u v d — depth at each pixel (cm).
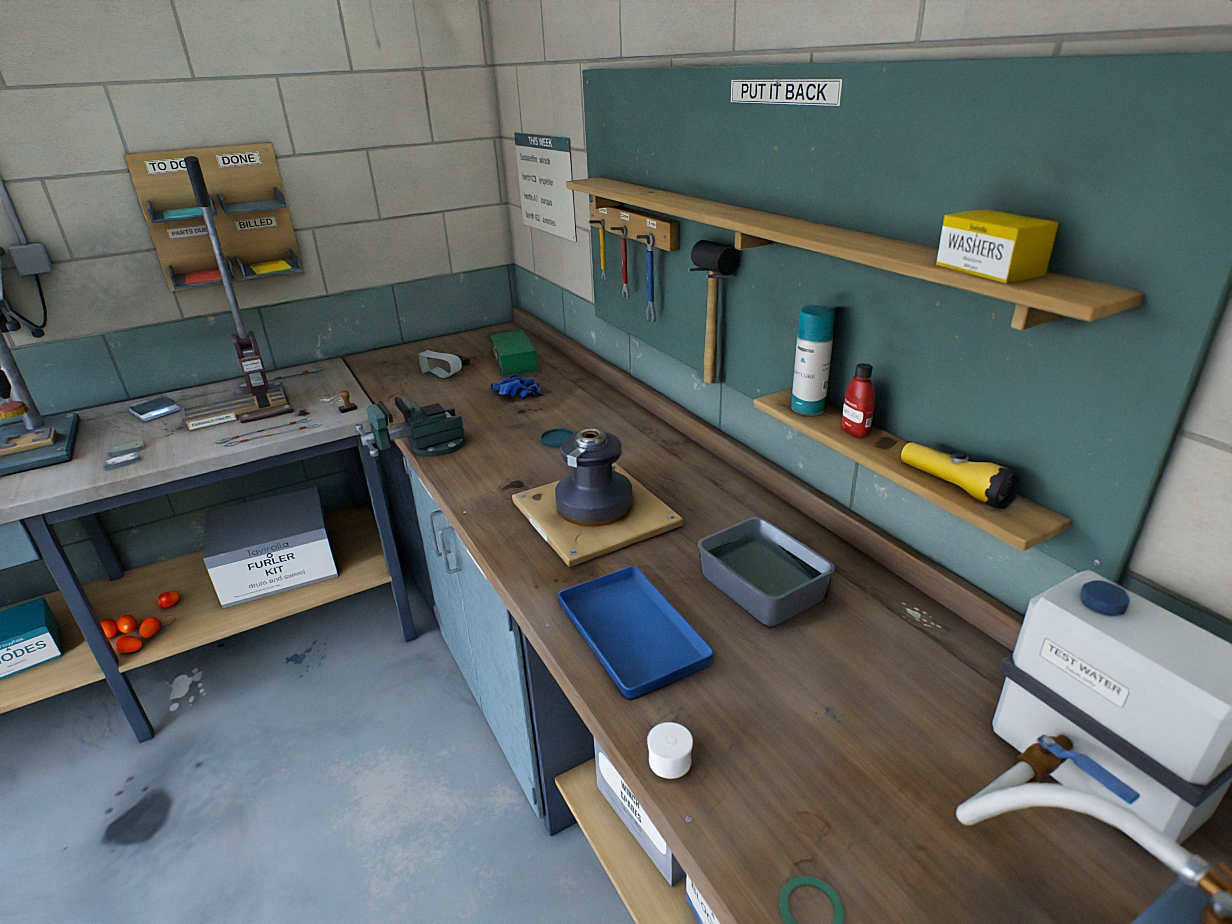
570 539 151.7
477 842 191.2
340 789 207.1
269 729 227.1
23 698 202.2
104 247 214.7
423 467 186.2
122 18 196.3
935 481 117.4
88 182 206.8
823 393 138.5
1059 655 93.2
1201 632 87.8
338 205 241.2
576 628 130.9
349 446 219.1
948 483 116.7
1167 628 88.7
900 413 129.5
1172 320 88.4
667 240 174.1
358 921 174.7
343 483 282.0
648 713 113.2
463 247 267.6
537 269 261.3
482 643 191.2
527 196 250.8
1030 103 96.0
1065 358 101.0
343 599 281.8
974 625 126.8
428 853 189.1
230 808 203.1
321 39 220.2
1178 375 89.4
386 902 178.4
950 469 113.9
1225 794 97.2
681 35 157.3
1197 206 83.1
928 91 108.2
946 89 105.6
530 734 173.9
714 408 185.3
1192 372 88.1
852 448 128.2
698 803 99.2
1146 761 86.2
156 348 232.0
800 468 161.6
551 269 250.6
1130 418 95.7
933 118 108.6
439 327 275.5
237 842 194.0
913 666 119.5
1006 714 103.3
